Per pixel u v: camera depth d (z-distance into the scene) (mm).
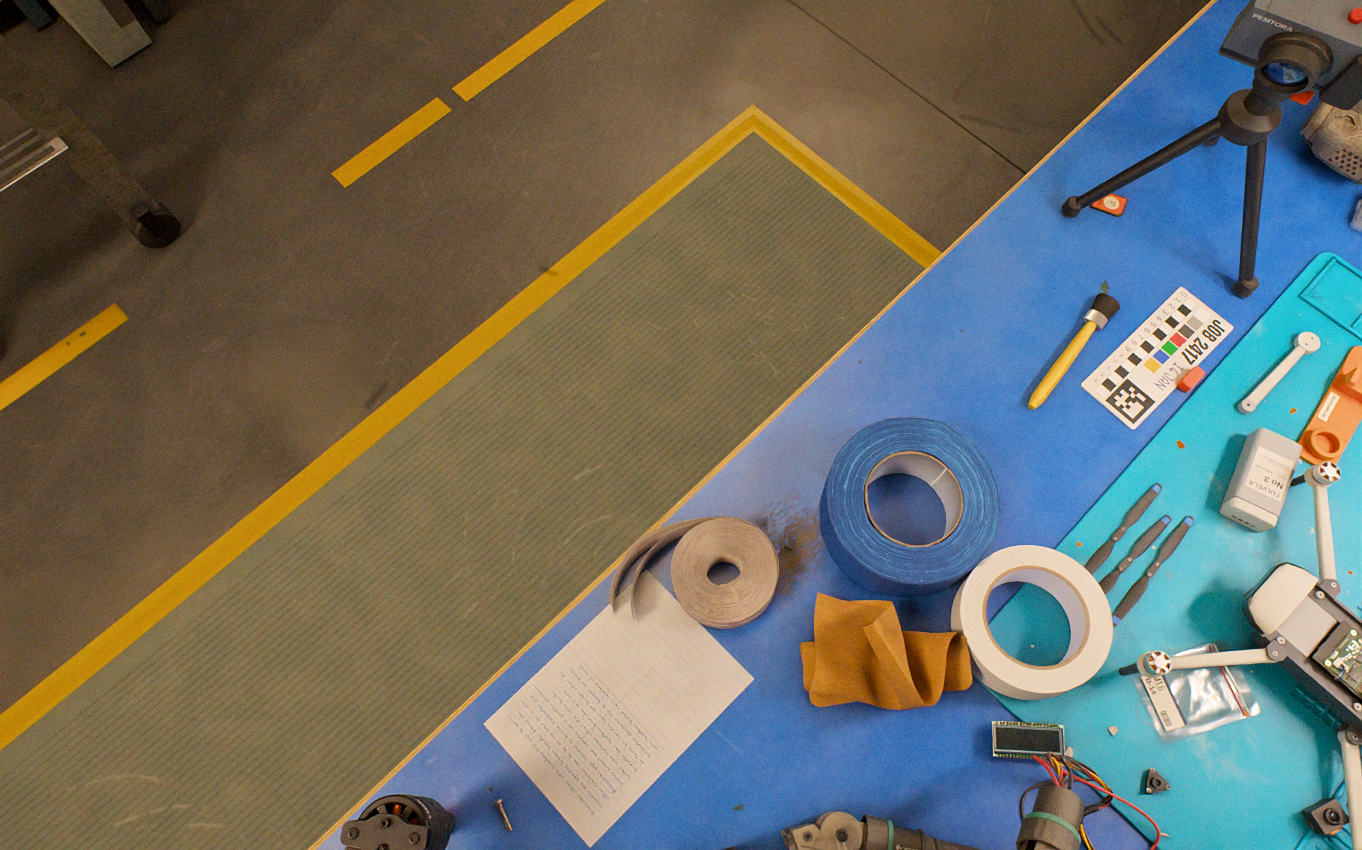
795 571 780
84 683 1493
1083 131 947
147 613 1535
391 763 1443
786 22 1998
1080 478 809
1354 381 812
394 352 1713
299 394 1683
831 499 751
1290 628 719
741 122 1900
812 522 797
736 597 746
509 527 1583
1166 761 719
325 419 1664
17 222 1827
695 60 1962
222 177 1863
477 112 1917
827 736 731
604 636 762
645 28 1996
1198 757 720
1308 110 954
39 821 1417
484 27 2002
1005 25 1989
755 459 819
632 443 1638
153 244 1777
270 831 1408
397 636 1516
